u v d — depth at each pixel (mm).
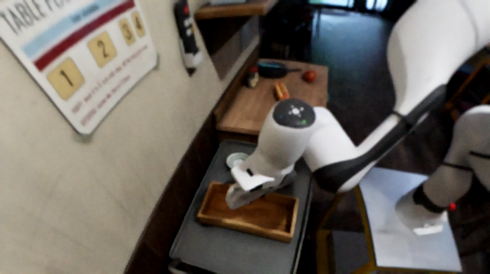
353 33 2311
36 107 193
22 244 255
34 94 182
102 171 360
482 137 228
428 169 1324
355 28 2383
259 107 740
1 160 184
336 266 1002
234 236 656
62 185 290
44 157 240
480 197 1128
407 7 2017
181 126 550
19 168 211
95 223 394
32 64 157
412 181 577
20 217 239
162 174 561
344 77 1885
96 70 238
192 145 644
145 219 563
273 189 501
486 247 839
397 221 554
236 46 644
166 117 469
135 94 343
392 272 1195
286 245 616
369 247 584
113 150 363
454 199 360
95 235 405
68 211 321
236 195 448
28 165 222
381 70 1846
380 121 1577
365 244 997
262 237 638
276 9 1842
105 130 323
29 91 174
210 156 834
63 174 283
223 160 757
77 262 379
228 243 654
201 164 779
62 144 258
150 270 683
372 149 236
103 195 388
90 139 302
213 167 753
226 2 319
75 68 208
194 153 692
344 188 304
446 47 109
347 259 999
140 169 465
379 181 606
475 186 1164
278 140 279
